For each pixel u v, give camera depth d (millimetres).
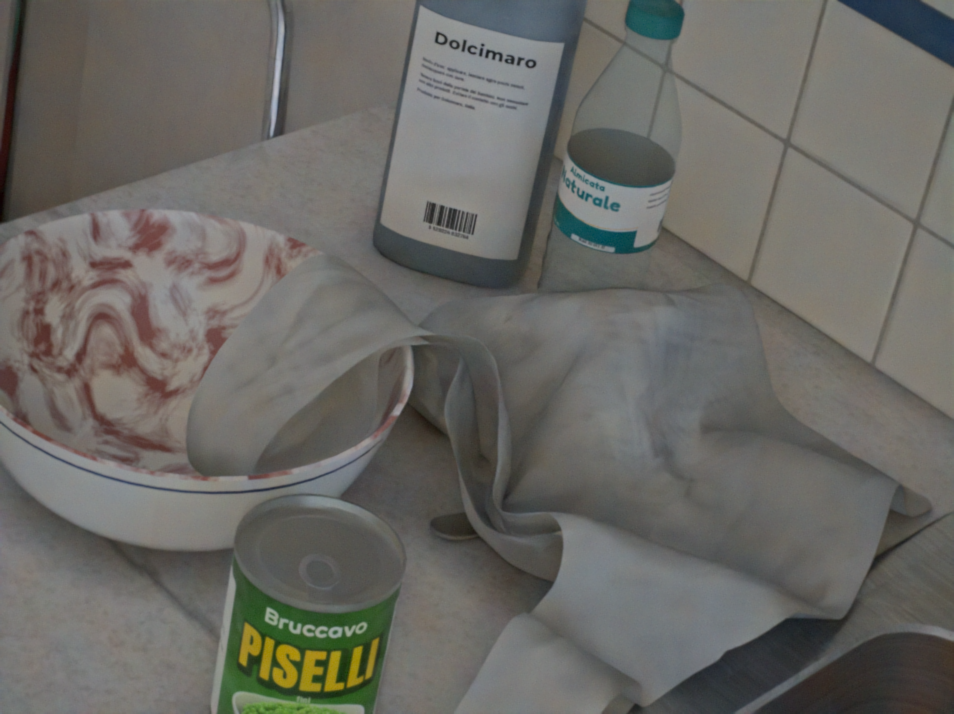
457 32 1376
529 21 1365
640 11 1323
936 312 1426
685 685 1192
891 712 1293
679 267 1526
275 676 1049
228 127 1860
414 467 1304
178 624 1165
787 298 1505
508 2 1361
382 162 1564
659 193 1371
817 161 1458
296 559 1052
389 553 1068
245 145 1851
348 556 1061
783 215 1488
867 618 1265
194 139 1894
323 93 1771
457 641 1194
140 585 1183
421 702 1153
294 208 1498
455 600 1220
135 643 1148
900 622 1268
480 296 1455
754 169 1494
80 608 1161
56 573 1178
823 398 1434
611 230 1373
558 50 1377
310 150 1559
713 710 1183
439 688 1163
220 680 1079
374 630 1048
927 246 1418
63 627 1147
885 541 1328
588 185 1365
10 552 1184
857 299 1466
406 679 1164
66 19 1929
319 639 1036
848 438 1404
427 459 1312
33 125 1963
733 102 1491
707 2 1482
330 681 1051
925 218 1413
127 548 1204
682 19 1330
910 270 1431
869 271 1453
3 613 1147
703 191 1528
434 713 1148
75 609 1160
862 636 1254
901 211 1424
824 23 1424
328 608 1026
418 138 1417
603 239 1377
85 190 2018
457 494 1292
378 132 1595
